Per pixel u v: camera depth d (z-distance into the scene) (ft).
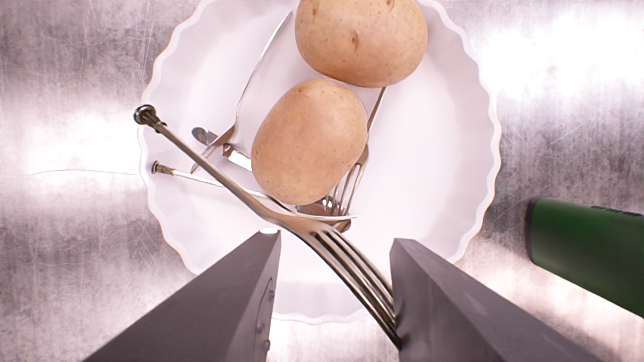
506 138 1.097
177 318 0.182
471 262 1.120
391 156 1.047
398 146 1.046
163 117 0.925
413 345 0.301
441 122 1.051
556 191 1.125
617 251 0.794
